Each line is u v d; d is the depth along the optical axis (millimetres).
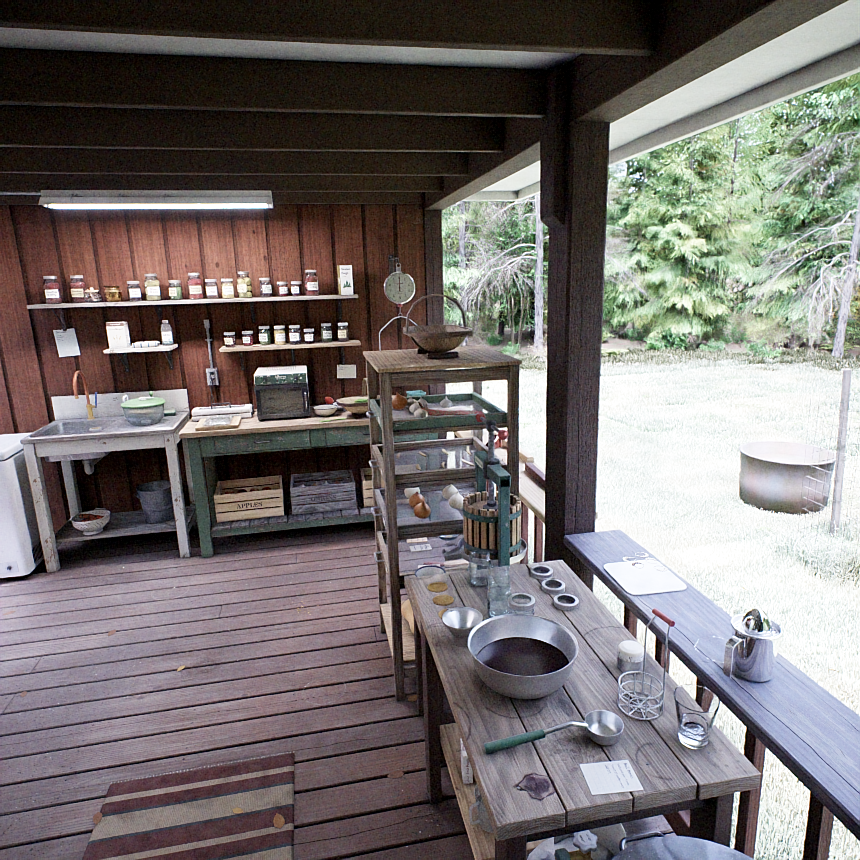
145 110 2402
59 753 2442
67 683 2870
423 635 2020
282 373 4116
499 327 27534
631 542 2275
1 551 3809
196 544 4354
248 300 4195
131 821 2113
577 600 1850
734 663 1522
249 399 4570
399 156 3194
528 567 2105
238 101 1918
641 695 1453
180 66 1868
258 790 2222
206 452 3994
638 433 10231
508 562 2190
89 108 2364
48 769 2363
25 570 3867
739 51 1425
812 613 4897
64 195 3449
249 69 1905
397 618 2584
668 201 21086
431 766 2111
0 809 2192
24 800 2227
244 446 4030
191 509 4487
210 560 4093
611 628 1729
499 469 2181
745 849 1655
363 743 2440
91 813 2160
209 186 3599
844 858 2885
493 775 1233
